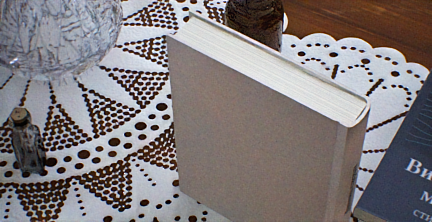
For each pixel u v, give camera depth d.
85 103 0.768
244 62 0.563
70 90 0.777
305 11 0.830
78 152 0.740
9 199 0.711
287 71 0.558
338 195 0.584
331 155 0.558
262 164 0.612
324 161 0.566
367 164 0.724
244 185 0.646
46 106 0.767
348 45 0.801
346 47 0.803
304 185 0.599
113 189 0.718
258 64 0.562
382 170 0.703
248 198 0.655
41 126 0.754
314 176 0.584
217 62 0.562
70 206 0.706
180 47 0.575
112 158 0.733
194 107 0.614
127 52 0.801
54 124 0.758
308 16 0.826
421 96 0.747
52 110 0.764
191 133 0.640
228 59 0.565
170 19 0.824
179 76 0.599
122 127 0.751
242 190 0.653
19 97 0.773
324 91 0.548
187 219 0.697
